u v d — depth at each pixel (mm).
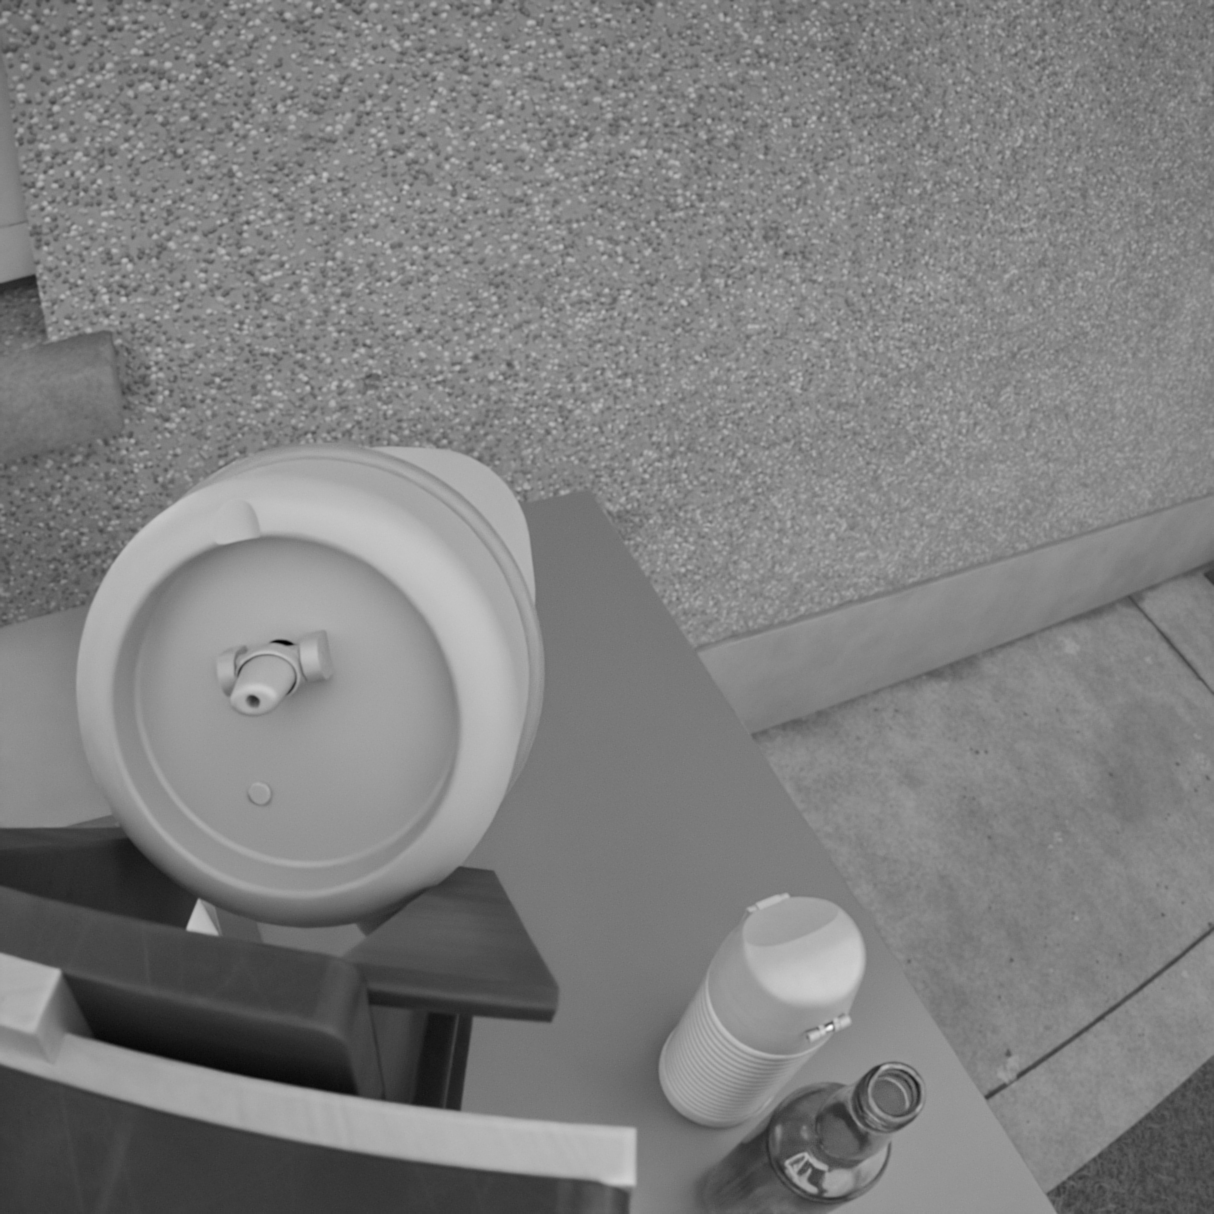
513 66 773
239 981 70
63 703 656
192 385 852
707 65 851
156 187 700
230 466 152
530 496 1166
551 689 740
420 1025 110
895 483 1495
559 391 1071
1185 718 2038
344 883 134
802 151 973
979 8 912
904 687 1979
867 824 1735
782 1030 416
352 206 804
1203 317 1578
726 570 1454
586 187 899
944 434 1462
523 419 1076
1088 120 1103
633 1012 576
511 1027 558
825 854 674
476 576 136
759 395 1219
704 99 878
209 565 134
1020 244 1225
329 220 803
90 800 607
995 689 2013
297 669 128
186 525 124
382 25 693
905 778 1819
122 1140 60
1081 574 2059
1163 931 1640
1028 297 1315
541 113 819
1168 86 1111
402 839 140
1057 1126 1359
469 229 876
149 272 751
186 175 707
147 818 129
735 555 1438
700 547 1386
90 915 72
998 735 1925
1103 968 1575
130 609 124
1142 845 1776
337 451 153
